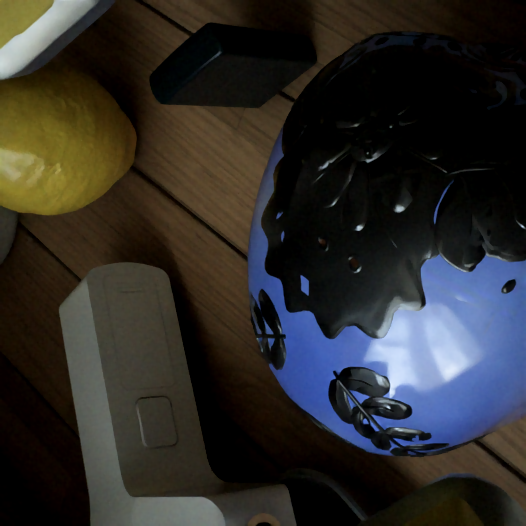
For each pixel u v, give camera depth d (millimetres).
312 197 220
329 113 221
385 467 351
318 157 219
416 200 203
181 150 403
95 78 434
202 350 406
